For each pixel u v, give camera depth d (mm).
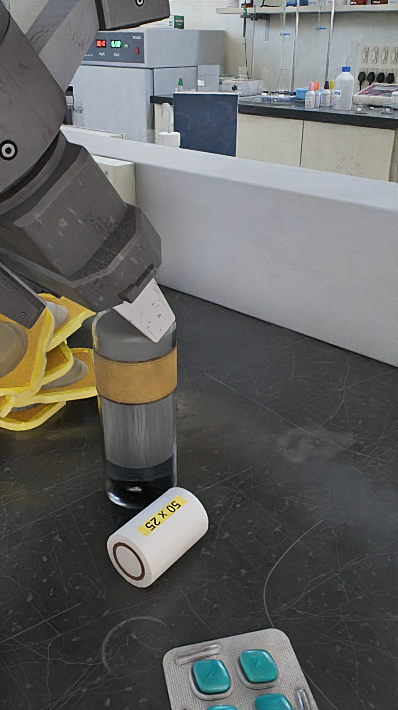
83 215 292
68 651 339
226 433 528
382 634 351
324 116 2488
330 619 360
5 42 243
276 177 710
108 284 299
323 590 379
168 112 987
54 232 284
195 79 3364
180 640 346
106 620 358
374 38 2934
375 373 626
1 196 282
